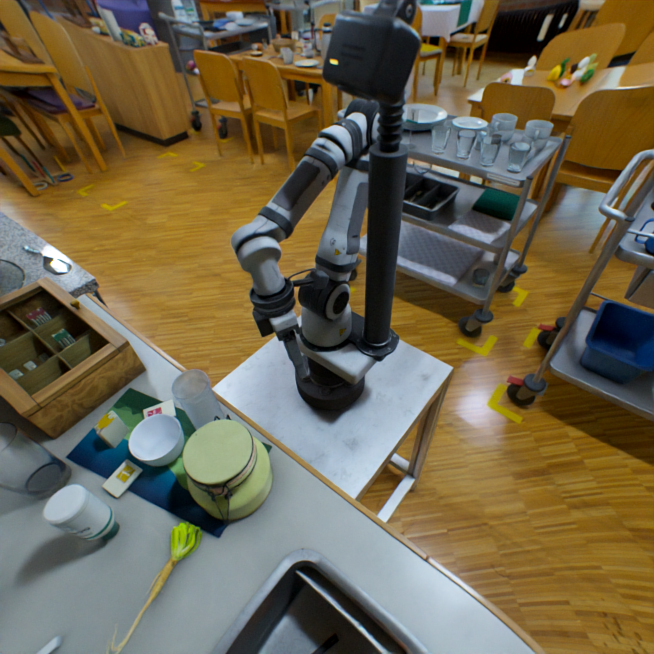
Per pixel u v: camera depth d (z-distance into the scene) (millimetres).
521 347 2006
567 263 2465
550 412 1741
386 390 941
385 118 480
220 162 3680
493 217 1812
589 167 2374
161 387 804
